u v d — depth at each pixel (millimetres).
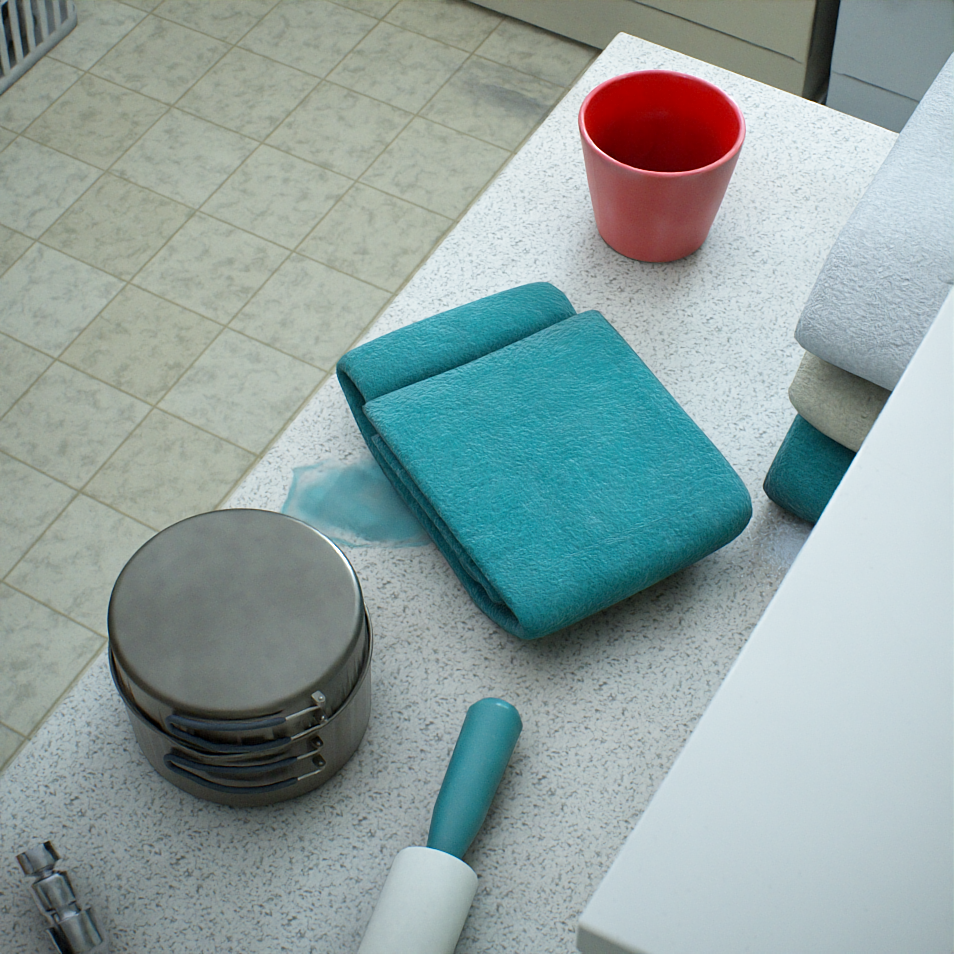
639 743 1141
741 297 1378
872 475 653
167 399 2487
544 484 1198
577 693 1163
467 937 1056
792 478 1224
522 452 1214
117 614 1070
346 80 2895
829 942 541
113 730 1135
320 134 2817
